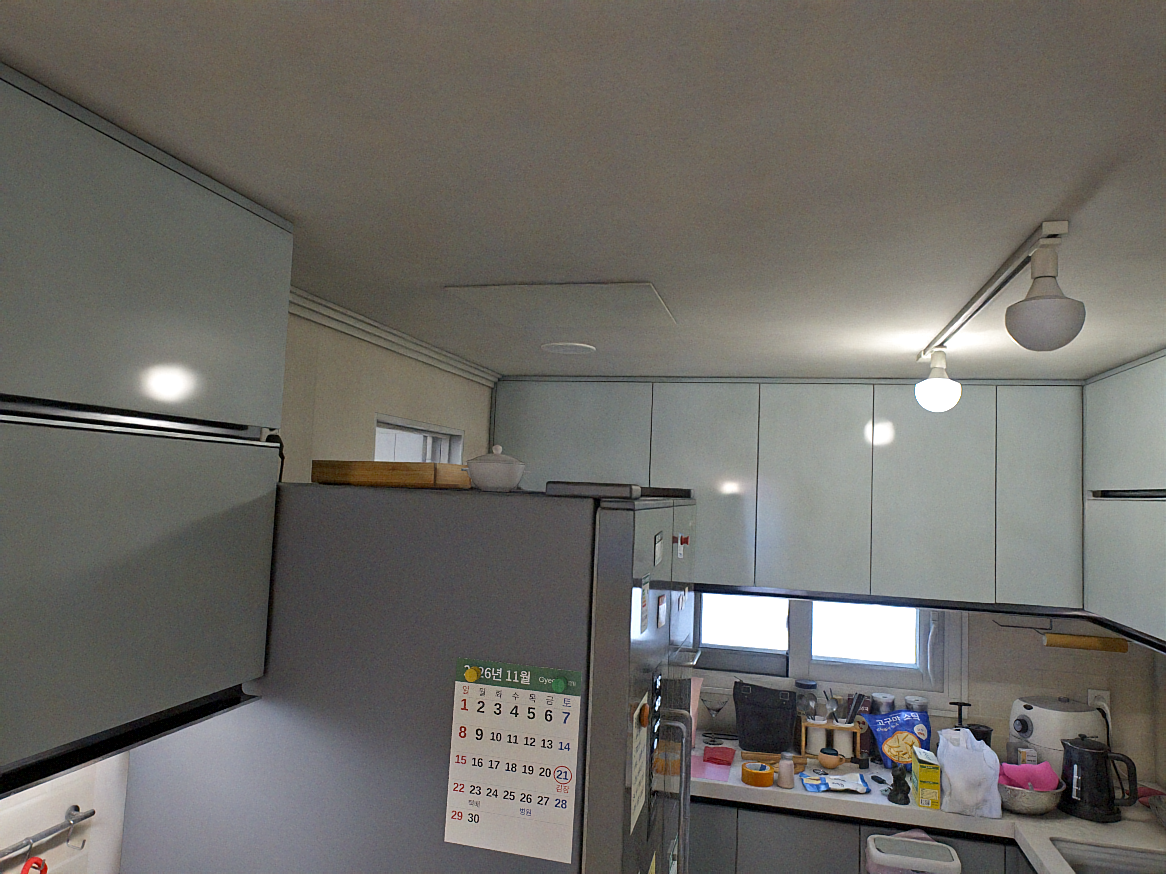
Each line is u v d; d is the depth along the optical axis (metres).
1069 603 2.798
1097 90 0.879
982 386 2.918
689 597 2.040
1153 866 2.365
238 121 1.045
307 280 1.875
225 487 1.285
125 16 0.814
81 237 1.015
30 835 1.346
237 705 1.327
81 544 1.026
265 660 1.411
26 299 0.945
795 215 1.305
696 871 2.783
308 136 1.081
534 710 1.290
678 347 2.541
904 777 2.664
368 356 2.380
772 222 1.343
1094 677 3.057
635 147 1.072
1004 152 1.042
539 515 1.314
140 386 1.113
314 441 2.119
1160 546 2.227
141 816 1.445
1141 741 3.005
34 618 0.965
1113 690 3.039
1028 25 0.765
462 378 3.068
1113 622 2.639
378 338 2.411
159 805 1.438
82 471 1.025
